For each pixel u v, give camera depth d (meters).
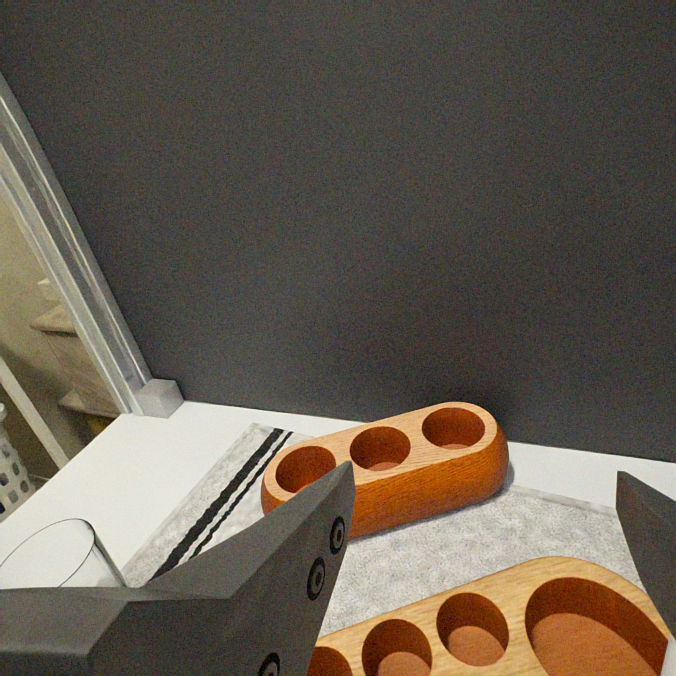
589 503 0.380
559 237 0.341
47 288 0.816
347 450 0.400
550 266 0.355
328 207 0.397
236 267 0.470
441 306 0.407
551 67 0.291
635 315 0.351
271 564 0.084
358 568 0.371
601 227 0.328
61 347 1.232
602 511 0.373
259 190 0.413
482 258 0.371
